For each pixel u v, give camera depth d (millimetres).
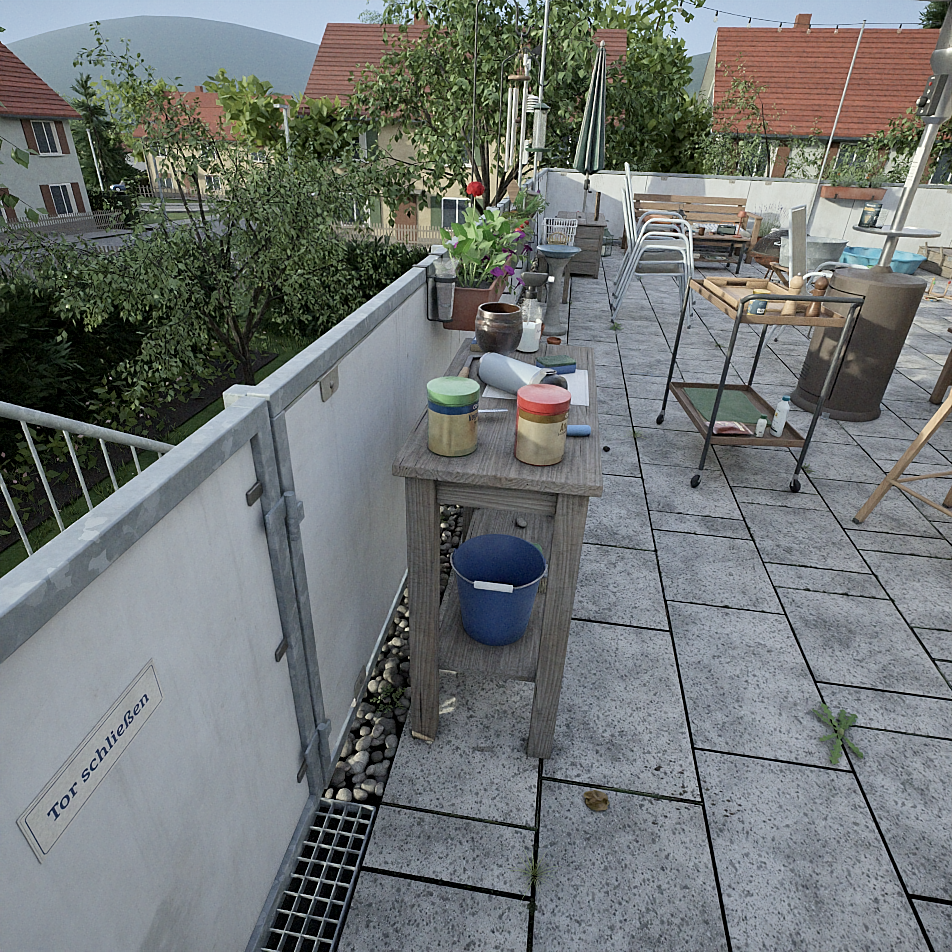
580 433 1269
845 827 1395
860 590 2154
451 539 2349
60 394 9333
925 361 4568
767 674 1794
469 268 2136
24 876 559
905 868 1320
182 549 754
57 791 586
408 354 1751
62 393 9359
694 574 2201
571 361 1609
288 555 1044
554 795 1440
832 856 1337
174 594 747
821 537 2440
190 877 856
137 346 11233
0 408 1646
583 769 1502
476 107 12270
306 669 1208
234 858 989
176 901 826
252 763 1020
